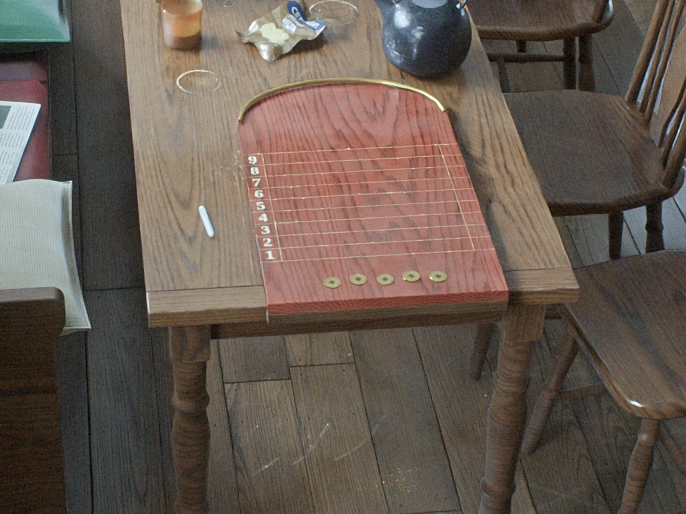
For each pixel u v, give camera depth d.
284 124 2.973
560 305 3.102
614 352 2.989
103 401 3.537
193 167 2.904
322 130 2.959
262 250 2.692
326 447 3.436
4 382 2.851
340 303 2.602
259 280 2.665
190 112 3.037
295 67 3.158
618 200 3.348
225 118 3.023
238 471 3.381
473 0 3.955
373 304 2.609
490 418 2.892
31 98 3.590
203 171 2.895
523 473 3.383
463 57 3.113
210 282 2.661
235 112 3.038
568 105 3.609
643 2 4.854
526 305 2.727
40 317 2.779
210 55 3.189
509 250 2.730
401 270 2.655
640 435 2.967
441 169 2.870
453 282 2.633
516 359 2.799
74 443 3.440
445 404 3.538
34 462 2.962
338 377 3.601
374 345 3.682
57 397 2.883
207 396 2.806
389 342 3.690
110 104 4.419
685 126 3.304
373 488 3.348
